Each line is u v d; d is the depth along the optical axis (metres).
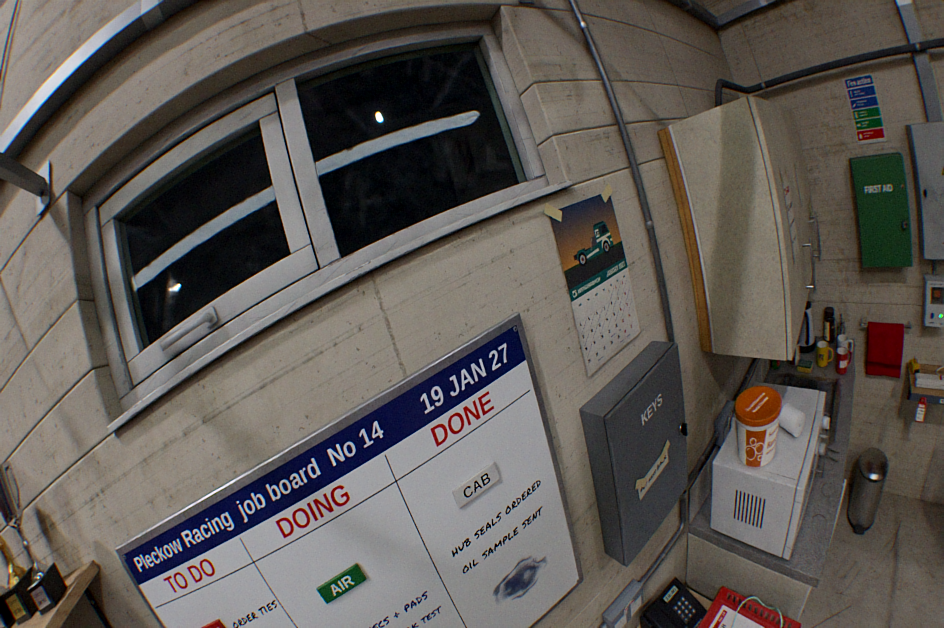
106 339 0.368
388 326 0.544
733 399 1.115
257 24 0.411
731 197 0.679
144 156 0.383
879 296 0.744
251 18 0.404
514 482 0.632
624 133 0.735
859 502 0.795
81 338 0.304
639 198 0.775
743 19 0.998
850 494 0.980
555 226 0.666
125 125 0.317
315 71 0.524
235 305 0.499
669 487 0.757
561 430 0.695
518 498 0.637
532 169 0.714
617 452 0.649
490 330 0.599
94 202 0.333
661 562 0.937
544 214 0.659
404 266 0.551
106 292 0.366
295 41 0.456
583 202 0.697
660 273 0.796
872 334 0.793
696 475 0.993
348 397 0.521
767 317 0.674
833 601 0.666
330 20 0.469
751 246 0.667
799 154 0.870
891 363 0.673
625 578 0.847
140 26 0.274
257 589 0.438
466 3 0.576
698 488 0.990
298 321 0.486
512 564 0.641
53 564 0.176
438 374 0.563
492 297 0.618
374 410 0.522
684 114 0.919
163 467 0.386
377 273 0.534
